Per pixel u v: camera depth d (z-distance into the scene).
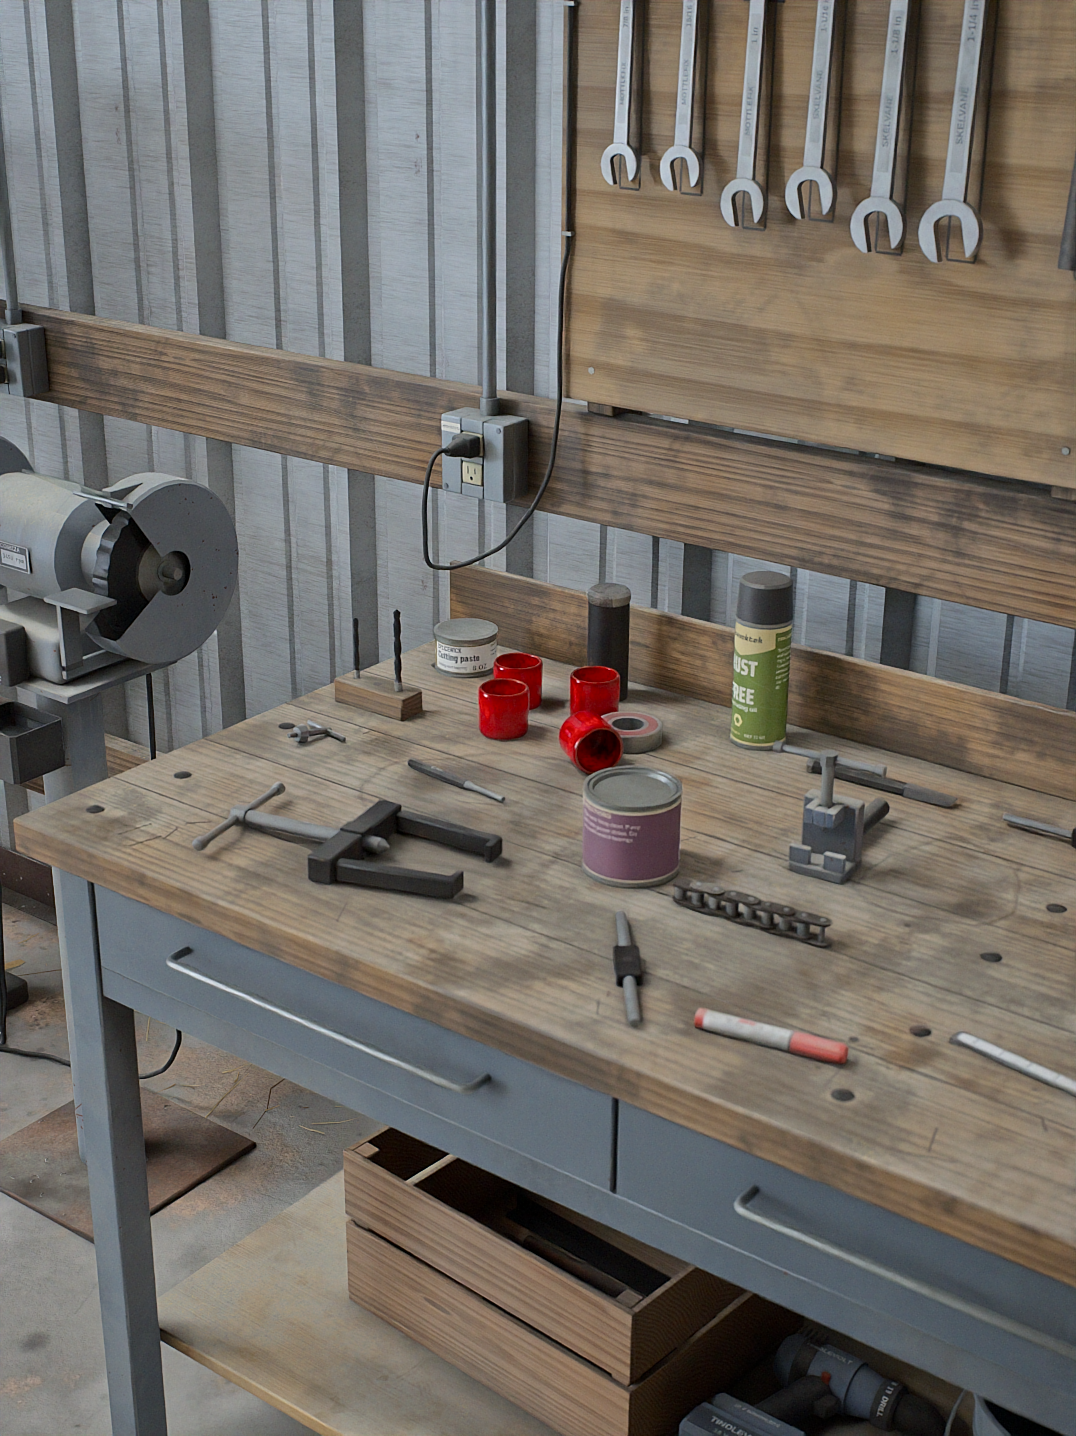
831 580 2.591
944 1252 1.603
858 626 2.593
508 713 2.334
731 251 2.282
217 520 2.643
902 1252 1.629
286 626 3.239
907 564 2.288
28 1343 2.711
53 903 3.862
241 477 3.244
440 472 2.673
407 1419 2.300
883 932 1.924
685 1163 1.746
